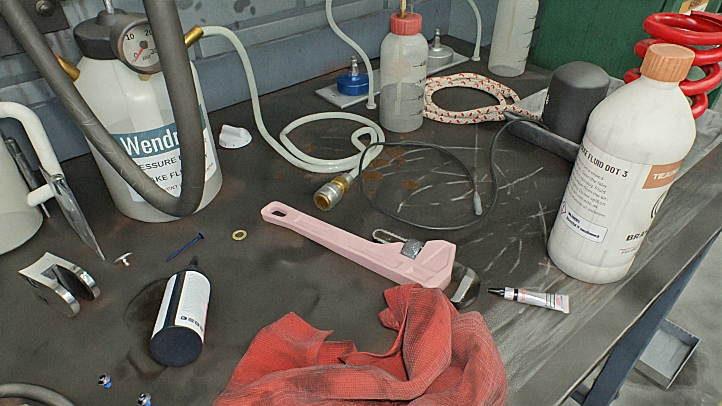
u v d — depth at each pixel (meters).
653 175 0.399
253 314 0.465
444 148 0.700
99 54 0.462
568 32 1.076
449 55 0.919
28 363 0.424
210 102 0.782
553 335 0.443
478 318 0.393
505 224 0.566
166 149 0.512
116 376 0.413
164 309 0.403
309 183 0.634
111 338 0.444
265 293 0.486
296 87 0.868
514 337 0.441
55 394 0.389
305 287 0.491
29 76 0.625
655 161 0.390
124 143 0.493
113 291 0.489
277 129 0.748
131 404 0.393
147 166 0.514
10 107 0.479
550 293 0.482
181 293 0.420
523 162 0.669
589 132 0.423
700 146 0.695
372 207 0.593
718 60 0.420
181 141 0.351
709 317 1.549
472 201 0.601
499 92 0.835
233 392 0.374
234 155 0.690
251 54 0.787
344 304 0.473
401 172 0.653
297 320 0.456
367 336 0.444
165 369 0.418
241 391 0.371
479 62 0.952
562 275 0.501
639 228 0.440
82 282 0.454
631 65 0.999
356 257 0.507
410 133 0.735
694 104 0.465
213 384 0.407
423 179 0.639
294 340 0.429
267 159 0.681
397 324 0.431
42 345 0.439
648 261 0.516
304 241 0.546
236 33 0.780
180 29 0.300
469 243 0.541
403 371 0.407
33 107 0.623
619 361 0.991
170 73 0.311
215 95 0.782
